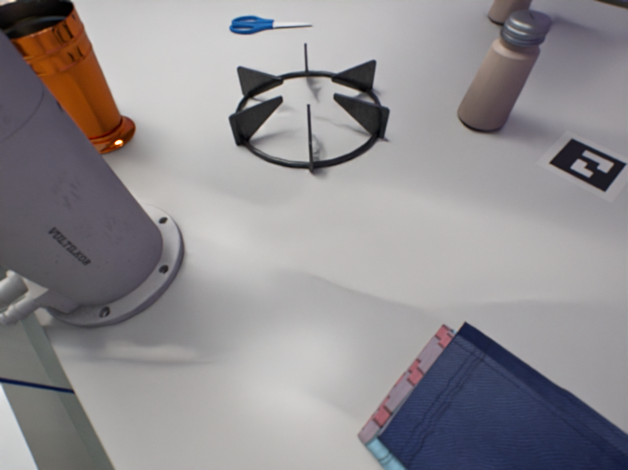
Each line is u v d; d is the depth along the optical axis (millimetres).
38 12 306
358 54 465
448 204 309
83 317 247
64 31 271
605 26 486
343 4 556
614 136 354
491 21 506
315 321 250
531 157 340
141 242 246
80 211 188
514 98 330
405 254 281
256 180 335
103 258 218
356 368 231
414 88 415
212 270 278
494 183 322
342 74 370
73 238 193
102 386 229
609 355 230
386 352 236
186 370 234
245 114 339
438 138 361
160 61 472
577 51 450
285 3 566
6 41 146
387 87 418
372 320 249
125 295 256
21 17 303
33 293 223
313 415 215
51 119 164
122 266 235
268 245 290
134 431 213
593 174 324
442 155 346
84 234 197
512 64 301
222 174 341
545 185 318
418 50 465
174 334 248
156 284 261
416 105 395
